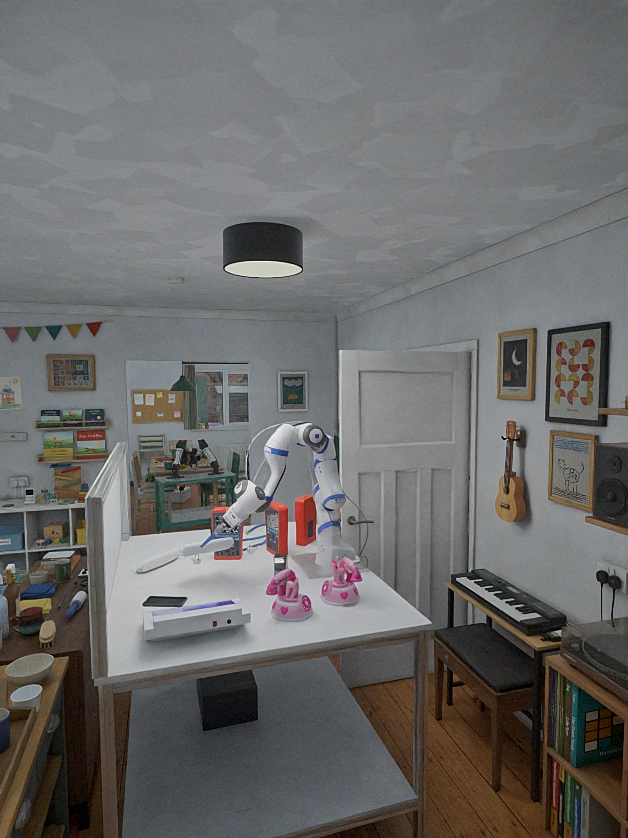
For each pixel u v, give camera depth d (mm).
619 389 2115
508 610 2390
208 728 2350
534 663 2197
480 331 3021
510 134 1535
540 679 2189
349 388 2903
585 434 2264
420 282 3646
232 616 1791
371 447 2969
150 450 9071
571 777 1868
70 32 1083
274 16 1038
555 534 2485
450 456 3119
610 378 2156
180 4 1005
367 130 1503
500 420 2865
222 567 2515
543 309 2520
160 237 2580
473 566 3142
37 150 1623
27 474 4749
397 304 4070
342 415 2903
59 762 1933
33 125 1467
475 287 3057
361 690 3037
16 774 1398
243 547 2820
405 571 3106
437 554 3159
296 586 1984
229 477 6147
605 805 1699
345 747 2236
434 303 3520
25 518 4404
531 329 2572
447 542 3173
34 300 4478
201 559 2632
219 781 2051
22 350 4661
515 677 2298
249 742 2271
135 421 9235
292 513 5495
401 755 2508
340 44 1124
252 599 2139
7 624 2161
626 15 1046
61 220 2309
